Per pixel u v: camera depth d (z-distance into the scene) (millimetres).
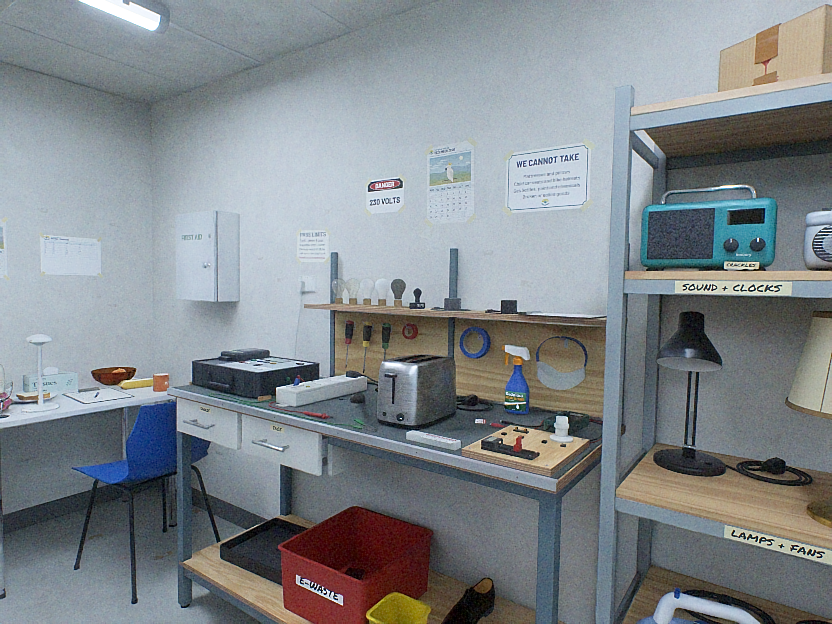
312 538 1906
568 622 1756
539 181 1758
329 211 2338
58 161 2803
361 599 1580
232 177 2742
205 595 2179
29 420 2179
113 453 3106
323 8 2037
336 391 1909
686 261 1139
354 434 1460
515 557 1863
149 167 3201
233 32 2246
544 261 1760
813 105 1059
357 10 2048
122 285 3103
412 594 1811
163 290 3182
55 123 2784
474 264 1917
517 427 1447
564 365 1697
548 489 1131
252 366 1993
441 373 1579
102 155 2980
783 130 1227
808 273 970
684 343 1151
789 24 1045
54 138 2783
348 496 2333
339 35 2250
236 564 2043
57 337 2838
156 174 3181
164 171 3127
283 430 1657
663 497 1146
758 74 1103
